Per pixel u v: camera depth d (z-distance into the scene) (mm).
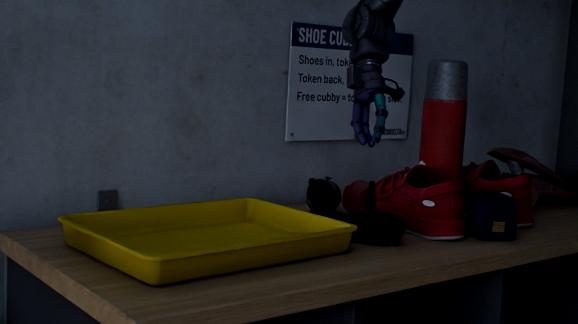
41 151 994
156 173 1108
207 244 929
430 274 904
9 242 919
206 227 1025
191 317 691
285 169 1264
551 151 1775
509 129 1657
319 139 1297
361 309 878
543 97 1725
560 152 1753
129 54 1057
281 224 1041
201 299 725
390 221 989
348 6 1308
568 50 1729
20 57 961
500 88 1617
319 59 1274
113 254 803
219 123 1168
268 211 1064
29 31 964
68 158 1019
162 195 1119
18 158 976
